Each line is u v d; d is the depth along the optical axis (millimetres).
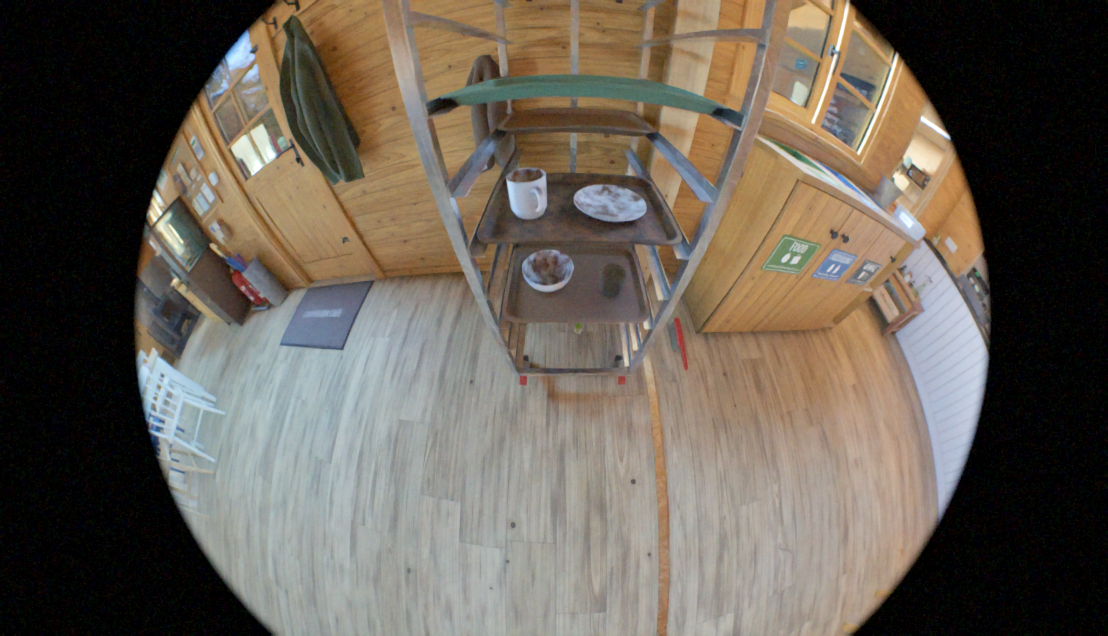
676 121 603
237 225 780
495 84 374
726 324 1057
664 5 343
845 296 817
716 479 778
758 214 651
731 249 838
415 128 234
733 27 341
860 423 768
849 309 982
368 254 1227
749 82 174
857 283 719
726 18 321
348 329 1184
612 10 387
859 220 459
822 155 609
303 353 1087
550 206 531
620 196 547
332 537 559
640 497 771
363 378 1026
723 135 714
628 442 896
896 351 990
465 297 1306
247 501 473
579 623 481
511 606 521
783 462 765
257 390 898
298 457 738
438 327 1199
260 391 899
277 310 1296
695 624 418
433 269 1388
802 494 656
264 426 779
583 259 802
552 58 544
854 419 793
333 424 874
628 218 486
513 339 790
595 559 641
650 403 979
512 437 912
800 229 564
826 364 1016
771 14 79
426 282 1378
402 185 917
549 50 520
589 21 428
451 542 659
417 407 964
